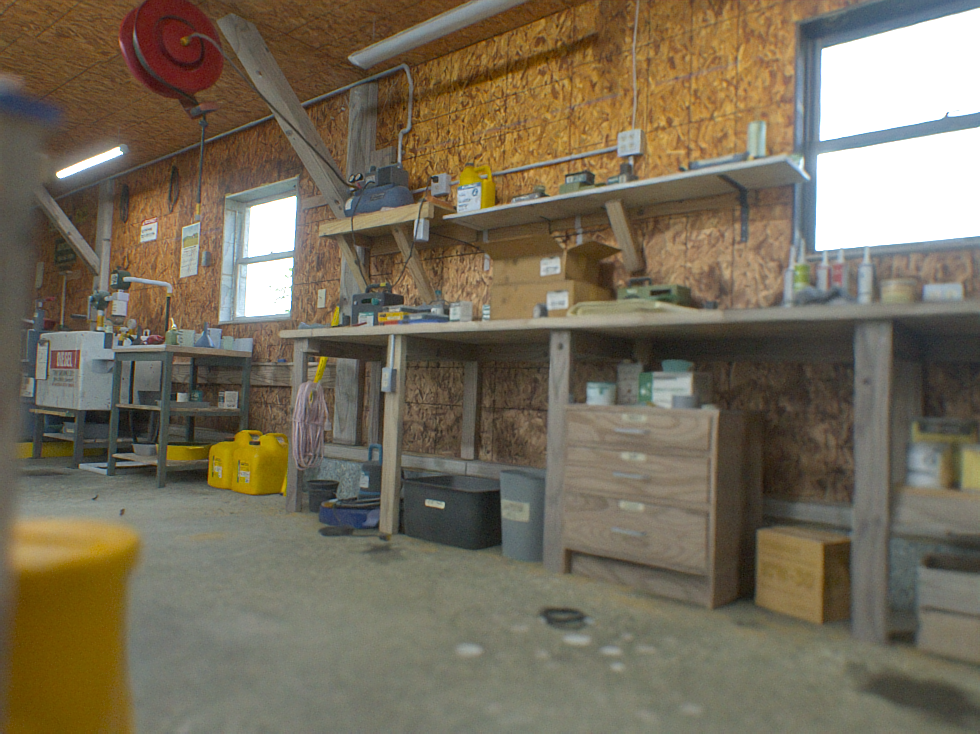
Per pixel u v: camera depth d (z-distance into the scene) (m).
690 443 2.321
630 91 3.250
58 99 4.900
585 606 2.227
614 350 2.939
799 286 2.532
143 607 2.045
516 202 3.336
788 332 2.508
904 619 2.224
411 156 4.156
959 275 2.397
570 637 1.933
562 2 3.451
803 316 2.115
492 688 1.577
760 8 2.889
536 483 2.790
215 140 5.600
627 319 2.489
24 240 0.803
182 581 2.328
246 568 2.526
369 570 2.566
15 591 0.955
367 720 1.400
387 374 3.247
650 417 2.417
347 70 4.279
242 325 5.197
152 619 1.945
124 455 4.760
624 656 1.806
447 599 2.244
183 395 4.641
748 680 1.681
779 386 2.750
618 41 3.308
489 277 3.719
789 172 2.628
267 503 3.943
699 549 2.280
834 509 2.525
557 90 3.513
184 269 5.793
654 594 2.398
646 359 2.937
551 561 2.672
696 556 2.284
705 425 2.292
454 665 1.701
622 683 1.633
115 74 4.463
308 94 4.652
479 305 3.751
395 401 3.267
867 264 2.488
